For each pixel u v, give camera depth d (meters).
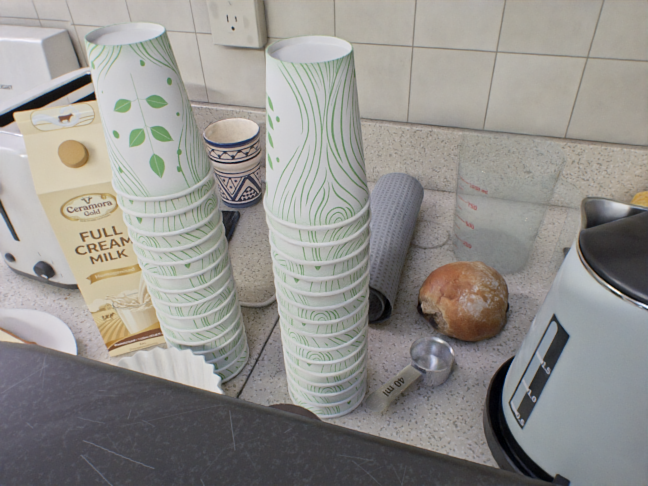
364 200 0.372
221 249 0.460
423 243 0.707
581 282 0.349
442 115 0.743
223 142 0.778
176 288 0.450
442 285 0.567
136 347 0.574
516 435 0.441
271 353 0.567
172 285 0.448
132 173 0.381
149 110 0.357
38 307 0.635
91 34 0.357
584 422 0.374
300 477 0.107
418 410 0.506
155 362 0.486
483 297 0.546
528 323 0.589
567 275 0.367
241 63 0.785
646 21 0.602
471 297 0.548
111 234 0.481
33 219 0.584
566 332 0.365
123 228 0.482
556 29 0.634
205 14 0.754
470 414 0.501
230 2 0.702
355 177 0.352
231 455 0.112
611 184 0.721
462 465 0.109
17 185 0.560
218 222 0.445
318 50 0.330
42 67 0.808
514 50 0.662
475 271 0.564
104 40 0.357
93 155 0.449
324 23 0.712
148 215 0.398
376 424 0.496
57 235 0.464
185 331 0.481
